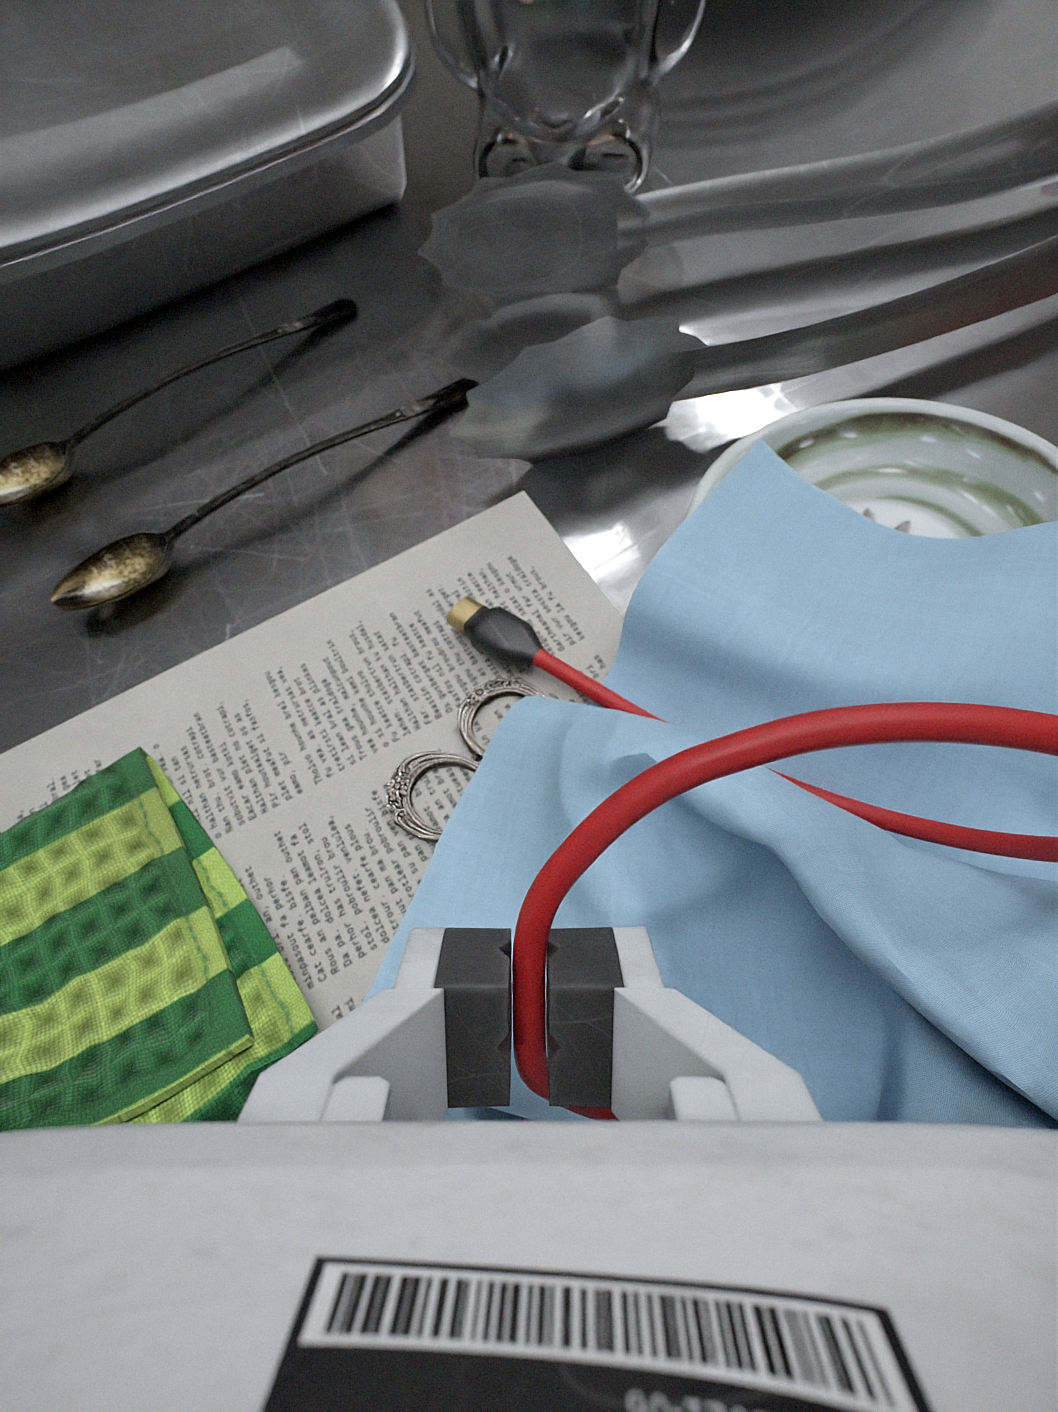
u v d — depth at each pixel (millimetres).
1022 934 136
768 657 176
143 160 268
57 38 291
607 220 264
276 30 290
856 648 172
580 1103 102
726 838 159
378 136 289
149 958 177
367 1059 86
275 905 188
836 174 258
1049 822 167
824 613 180
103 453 269
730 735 93
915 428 212
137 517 254
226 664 222
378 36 283
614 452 245
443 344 276
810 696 174
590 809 157
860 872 135
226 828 199
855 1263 53
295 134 264
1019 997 123
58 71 284
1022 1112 127
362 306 291
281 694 216
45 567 248
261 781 204
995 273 237
